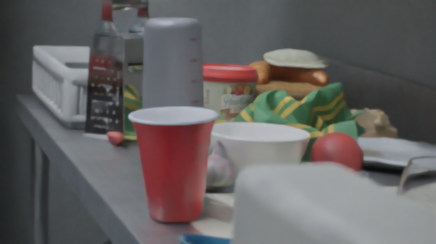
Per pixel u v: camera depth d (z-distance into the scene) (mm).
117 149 1575
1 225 2646
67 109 1718
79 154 1521
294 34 2336
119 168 1438
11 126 2614
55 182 2672
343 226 232
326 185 270
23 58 2596
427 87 1716
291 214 253
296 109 1520
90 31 2637
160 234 1112
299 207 252
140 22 1674
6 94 2597
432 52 1745
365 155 1567
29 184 2651
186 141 1130
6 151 2620
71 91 1714
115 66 1599
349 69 2002
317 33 2212
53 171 2665
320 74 1847
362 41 2004
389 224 232
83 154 1523
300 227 247
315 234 239
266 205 268
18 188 2644
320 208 246
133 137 1610
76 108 1723
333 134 1388
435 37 1735
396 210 246
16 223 2657
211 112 1183
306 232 243
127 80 1594
